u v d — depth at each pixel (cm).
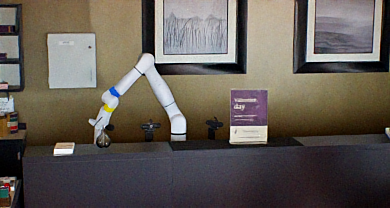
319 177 369.2
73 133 497.2
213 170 357.0
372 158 373.3
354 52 524.9
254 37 510.9
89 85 483.5
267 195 365.2
